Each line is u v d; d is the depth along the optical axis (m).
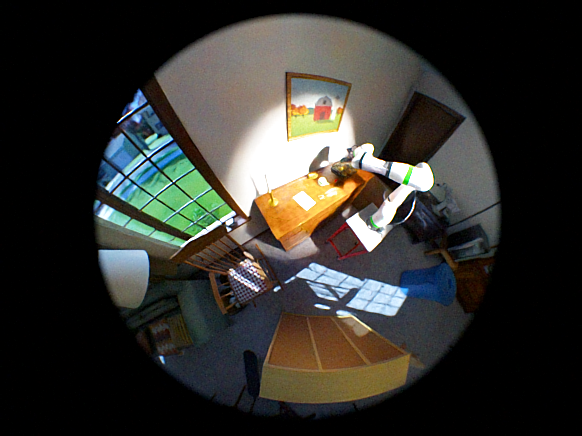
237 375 0.621
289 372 0.282
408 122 1.140
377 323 1.020
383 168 0.514
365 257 1.531
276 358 0.373
